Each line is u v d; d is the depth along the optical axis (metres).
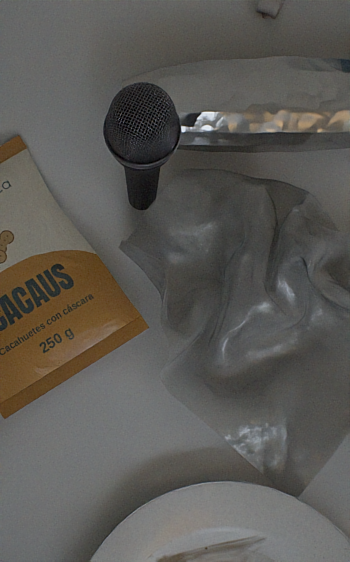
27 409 1.042
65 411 1.042
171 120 0.915
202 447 1.037
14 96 1.115
